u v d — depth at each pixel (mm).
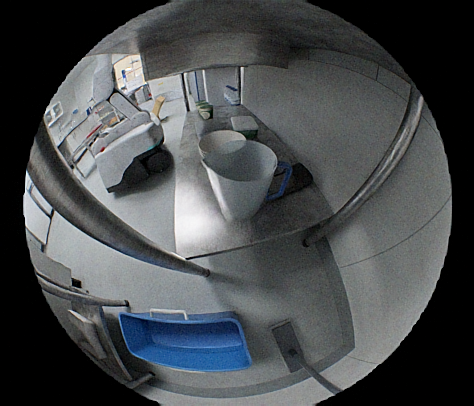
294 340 317
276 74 456
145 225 649
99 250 530
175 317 331
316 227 558
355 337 190
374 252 242
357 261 315
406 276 92
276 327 374
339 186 380
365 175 259
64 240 487
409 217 118
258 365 263
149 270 514
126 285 449
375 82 82
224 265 547
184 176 497
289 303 440
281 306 436
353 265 333
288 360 252
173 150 1038
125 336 176
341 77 176
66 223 603
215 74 832
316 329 343
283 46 188
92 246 535
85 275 398
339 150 334
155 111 1278
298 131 516
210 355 254
